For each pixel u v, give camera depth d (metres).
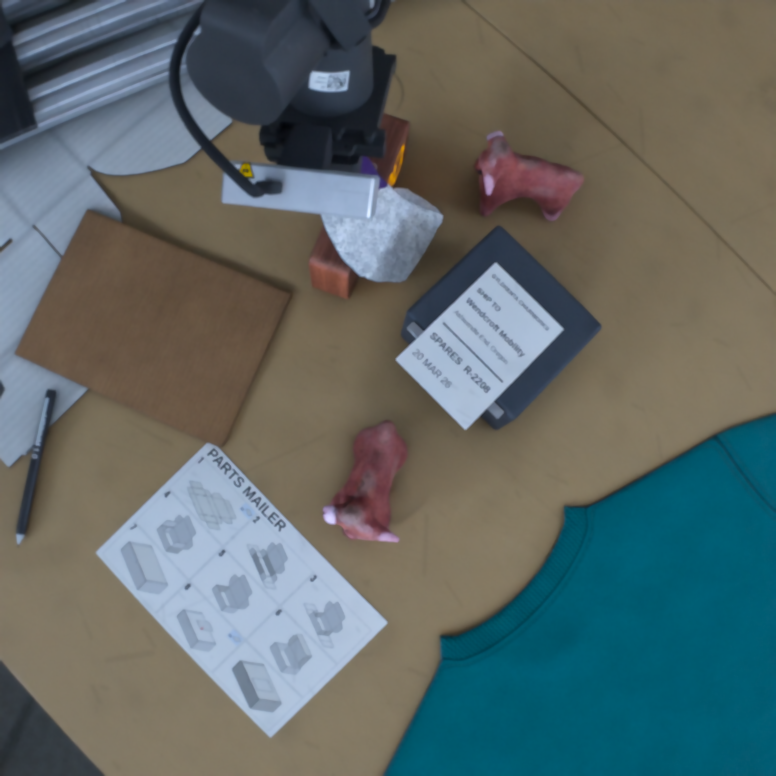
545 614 0.631
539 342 0.592
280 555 0.627
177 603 0.615
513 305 0.596
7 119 0.632
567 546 0.638
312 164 0.427
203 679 0.607
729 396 0.674
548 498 0.649
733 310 0.688
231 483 0.634
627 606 0.633
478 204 0.689
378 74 0.471
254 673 0.610
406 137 0.636
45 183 0.665
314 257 0.596
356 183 0.422
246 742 0.601
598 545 0.639
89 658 0.603
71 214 0.662
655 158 0.709
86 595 0.612
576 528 0.641
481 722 0.610
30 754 1.368
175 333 0.648
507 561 0.638
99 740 0.593
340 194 0.425
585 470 0.655
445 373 0.583
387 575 0.631
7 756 1.364
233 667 0.610
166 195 0.673
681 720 0.619
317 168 0.426
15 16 0.677
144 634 0.610
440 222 0.657
